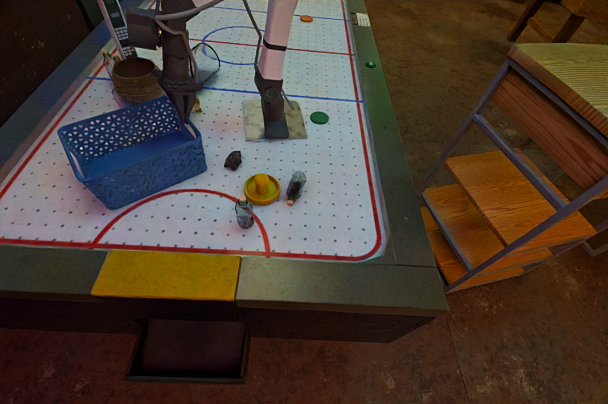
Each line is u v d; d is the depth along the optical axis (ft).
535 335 4.461
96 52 3.300
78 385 3.646
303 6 4.697
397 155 2.695
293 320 2.194
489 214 3.759
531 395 3.978
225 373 2.456
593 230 3.743
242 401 3.681
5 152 2.347
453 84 8.581
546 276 5.073
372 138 2.815
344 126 3.000
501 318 4.572
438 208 4.685
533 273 5.087
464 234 4.426
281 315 2.081
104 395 3.610
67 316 2.206
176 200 2.288
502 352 4.277
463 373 4.072
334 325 2.293
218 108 3.005
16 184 2.260
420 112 7.635
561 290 4.939
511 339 4.397
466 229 4.484
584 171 2.608
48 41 4.613
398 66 8.959
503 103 3.261
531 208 3.876
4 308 2.071
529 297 4.818
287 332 2.552
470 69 9.191
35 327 2.568
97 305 1.942
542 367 4.199
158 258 1.905
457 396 3.904
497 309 4.652
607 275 5.184
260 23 4.219
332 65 3.695
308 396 3.765
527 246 3.514
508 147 3.231
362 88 3.337
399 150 2.738
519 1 13.372
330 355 4.061
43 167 2.377
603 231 5.771
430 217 5.356
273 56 2.342
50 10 4.578
